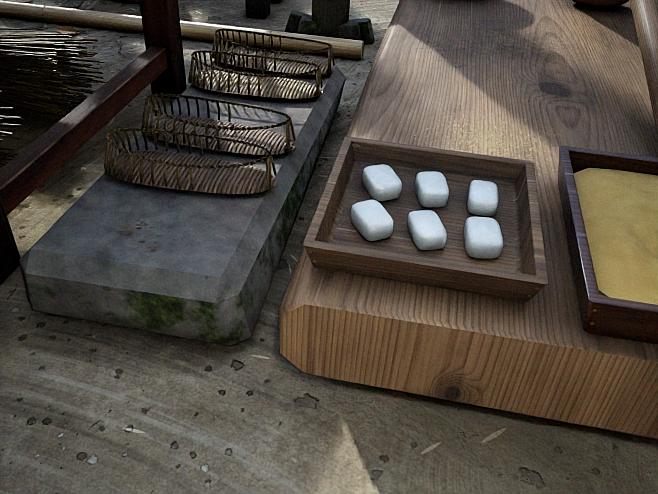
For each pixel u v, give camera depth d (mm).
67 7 1661
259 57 1079
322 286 528
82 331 741
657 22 836
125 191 806
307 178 944
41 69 1071
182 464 609
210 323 695
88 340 730
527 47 1013
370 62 1456
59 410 651
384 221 553
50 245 710
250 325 723
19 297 782
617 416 524
